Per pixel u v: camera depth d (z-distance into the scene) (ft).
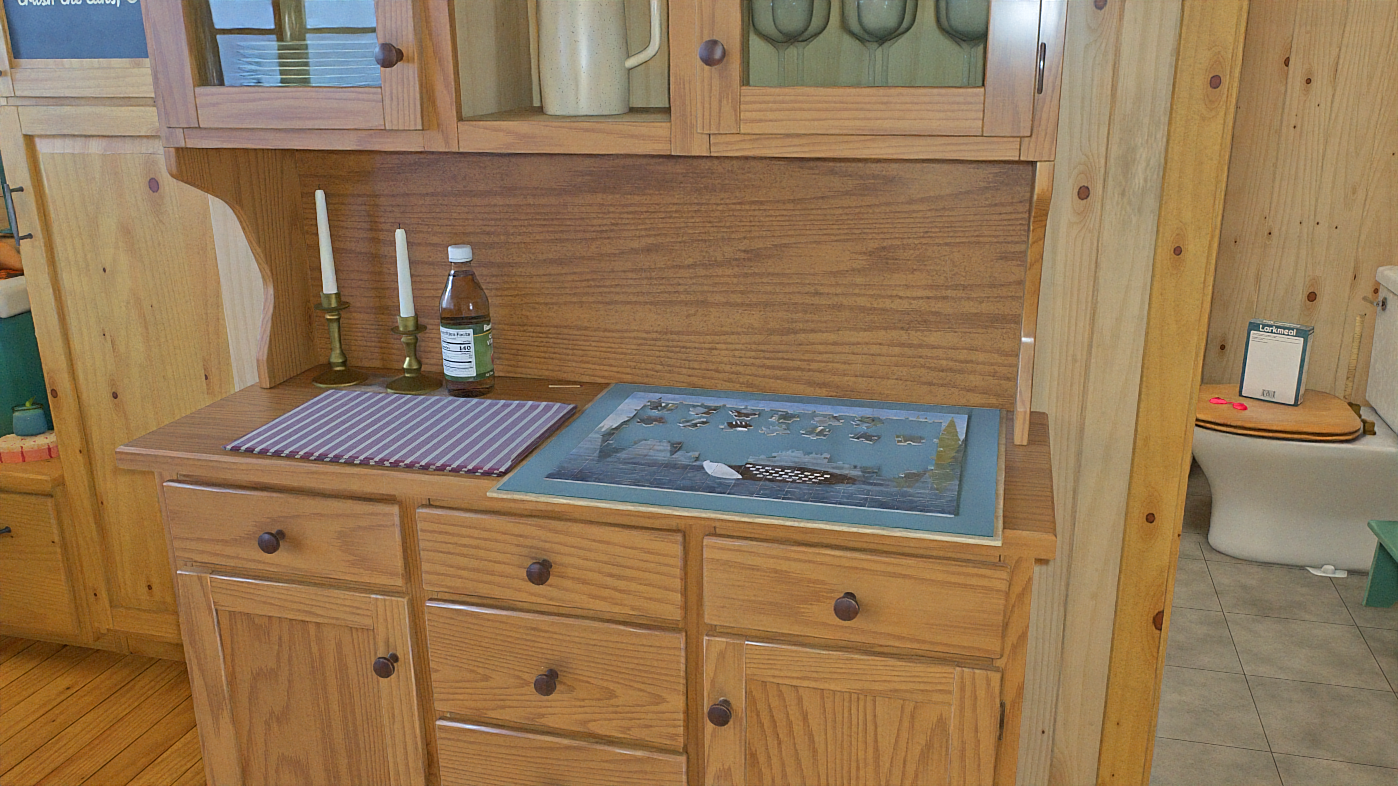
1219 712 8.138
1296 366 10.071
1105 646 5.933
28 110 7.453
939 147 4.432
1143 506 5.612
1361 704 8.212
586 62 4.994
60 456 8.347
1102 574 5.823
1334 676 8.567
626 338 6.053
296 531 5.273
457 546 5.066
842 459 4.970
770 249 5.708
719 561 4.749
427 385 6.072
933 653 4.697
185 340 7.678
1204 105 5.019
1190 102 5.029
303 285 6.377
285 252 6.196
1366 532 10.053
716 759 5.045
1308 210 11.911
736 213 5.698
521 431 5.354
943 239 5.474
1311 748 7.722
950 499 4.518
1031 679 6.096
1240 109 11.797
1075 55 5.142
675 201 5.761
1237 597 9.764
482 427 5.415
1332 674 8.594
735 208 5.692
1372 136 11.560
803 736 4.925
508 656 5.172
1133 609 5.780
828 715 4.862
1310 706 8.196
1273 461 9.903
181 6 5.015
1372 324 12.075
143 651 9.060
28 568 8.668
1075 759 6.167
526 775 5.348
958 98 4.296
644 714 5.073
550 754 5.275
